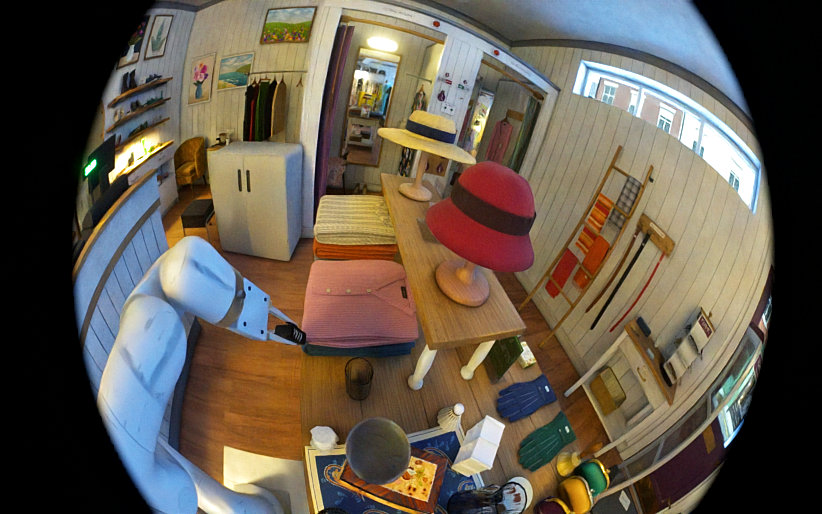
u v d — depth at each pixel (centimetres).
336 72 143.3
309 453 34.8
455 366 64.7
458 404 47.5
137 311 6.6
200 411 64.4
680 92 54.8
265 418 85.9
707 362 44.5
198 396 69.6
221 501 10.8
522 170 242.3
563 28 137.4
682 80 46.9
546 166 224.4
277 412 91.9
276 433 82.8
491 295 53.7
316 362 52.8
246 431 74.4
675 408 62.6
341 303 57.4
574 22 114.3
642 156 112.9
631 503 51.8
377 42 214.8
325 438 36.6
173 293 12.4
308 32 179.8
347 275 66.2
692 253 73.3
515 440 48.6
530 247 42.3
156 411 5.2
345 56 140.4
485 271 61.0
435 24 132.6
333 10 106.6
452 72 164.3
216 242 162.7
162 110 101.2
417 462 34.8
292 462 39.0
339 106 256.3
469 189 36.9
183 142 166.1
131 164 62.9
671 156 84.2
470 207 36.7
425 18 129.7
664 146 89.0
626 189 127.6
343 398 48.1
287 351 122.7
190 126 170.0
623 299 136.6
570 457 40.2
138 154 77.7
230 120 203.2
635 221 127.0
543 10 125.7
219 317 18.6
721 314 39.6
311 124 157.8
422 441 45.1
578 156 181.4
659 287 103.3
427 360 48.7
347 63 225.4
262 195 143.2
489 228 36.5
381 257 80.9
